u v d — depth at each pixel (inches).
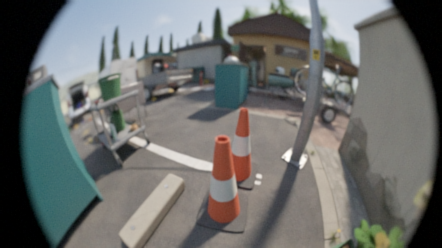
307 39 120.13
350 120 35.46
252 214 23.98
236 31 151.85
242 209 24.68
